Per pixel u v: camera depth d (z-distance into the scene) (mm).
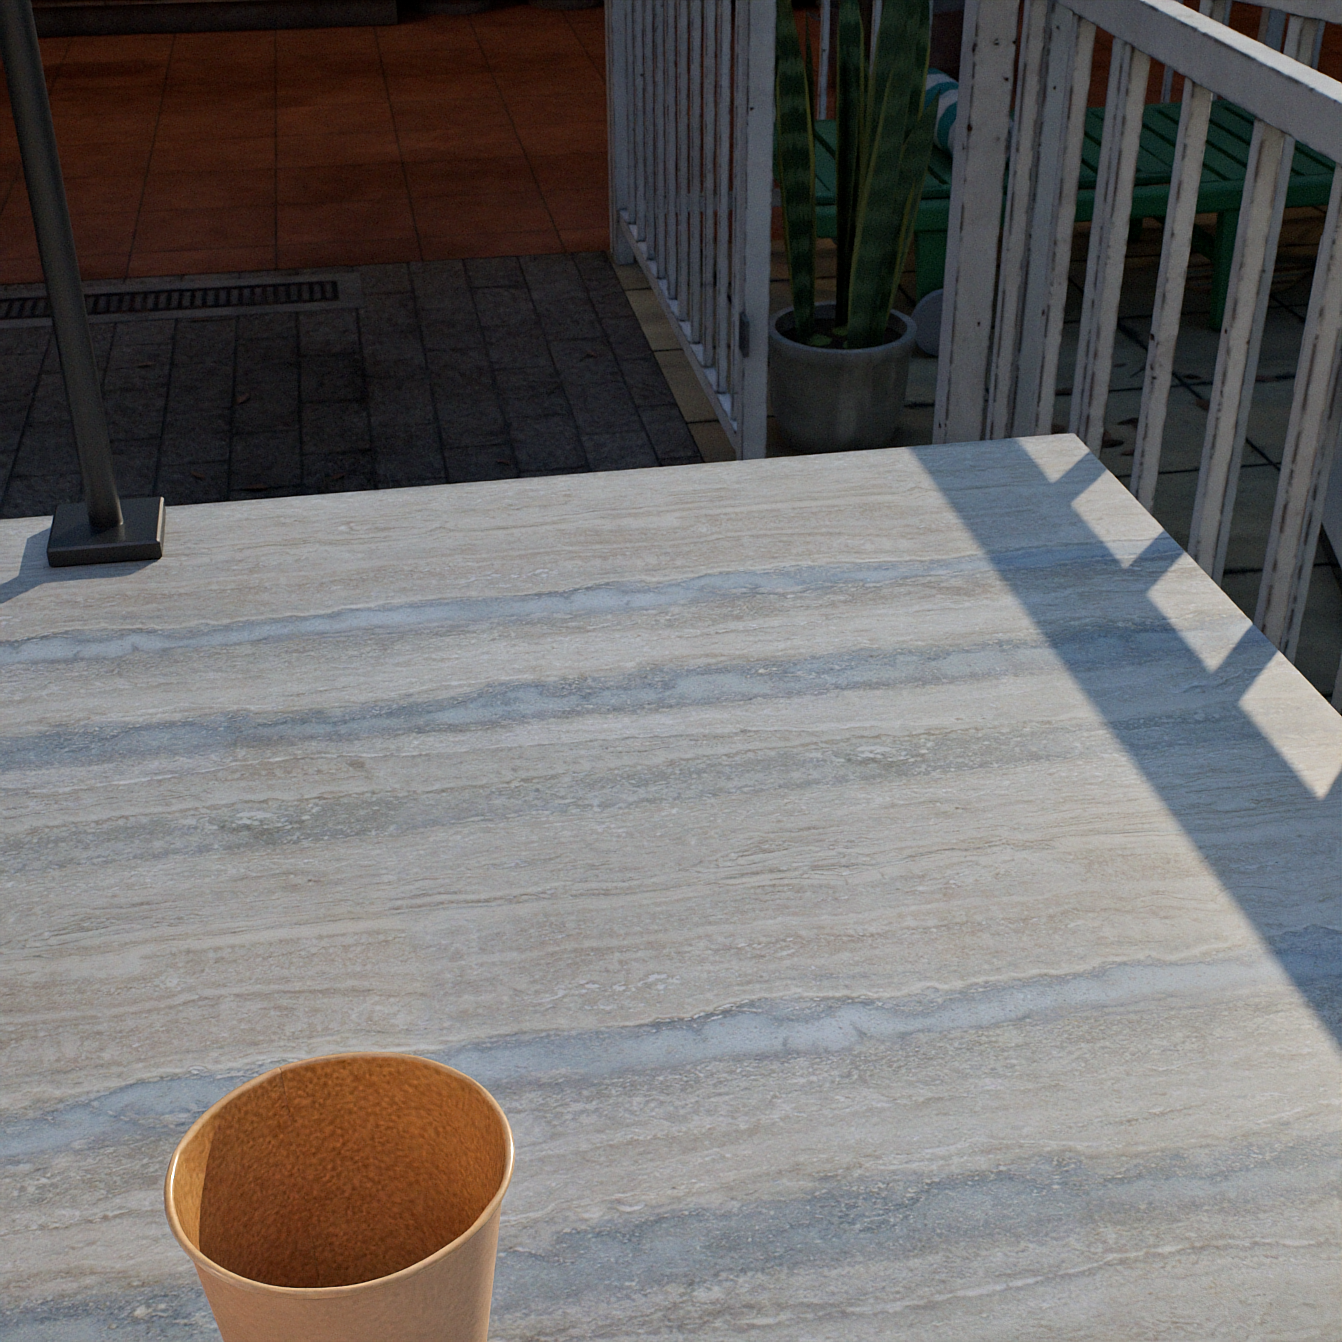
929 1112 681
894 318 3358
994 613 1001
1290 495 1279
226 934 771
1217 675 944
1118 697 927
